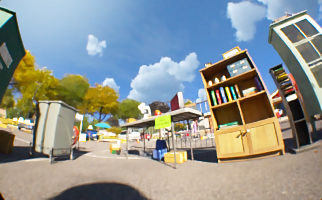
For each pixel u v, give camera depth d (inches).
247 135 36.43
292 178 10.25
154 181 30.36
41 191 10.76
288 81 29.16
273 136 28.74
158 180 31.16
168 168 45.43
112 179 30.20
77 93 835.84
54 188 14.48
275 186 11.45
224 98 49.90
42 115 38.65
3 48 11.98
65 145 44.18
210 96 60.98
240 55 48.25
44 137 37.06
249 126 36.87
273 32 33.98
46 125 37.48
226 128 45.47
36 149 31.13
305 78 22.19
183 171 38.87
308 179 6.53
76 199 13.80
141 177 34.27
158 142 72.08
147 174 37.83
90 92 960.48
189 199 17.78
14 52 19.10
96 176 30.71
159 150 66.26
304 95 25.06
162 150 67.16
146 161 63.50
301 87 26.36
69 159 47.52
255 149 32.46
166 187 25.36
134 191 22.84
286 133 54.90
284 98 28.79
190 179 29.52
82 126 1649.40
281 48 33.39
